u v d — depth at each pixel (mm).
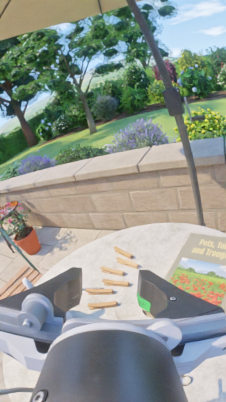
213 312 97
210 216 1415
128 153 1731
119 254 612
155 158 1417
